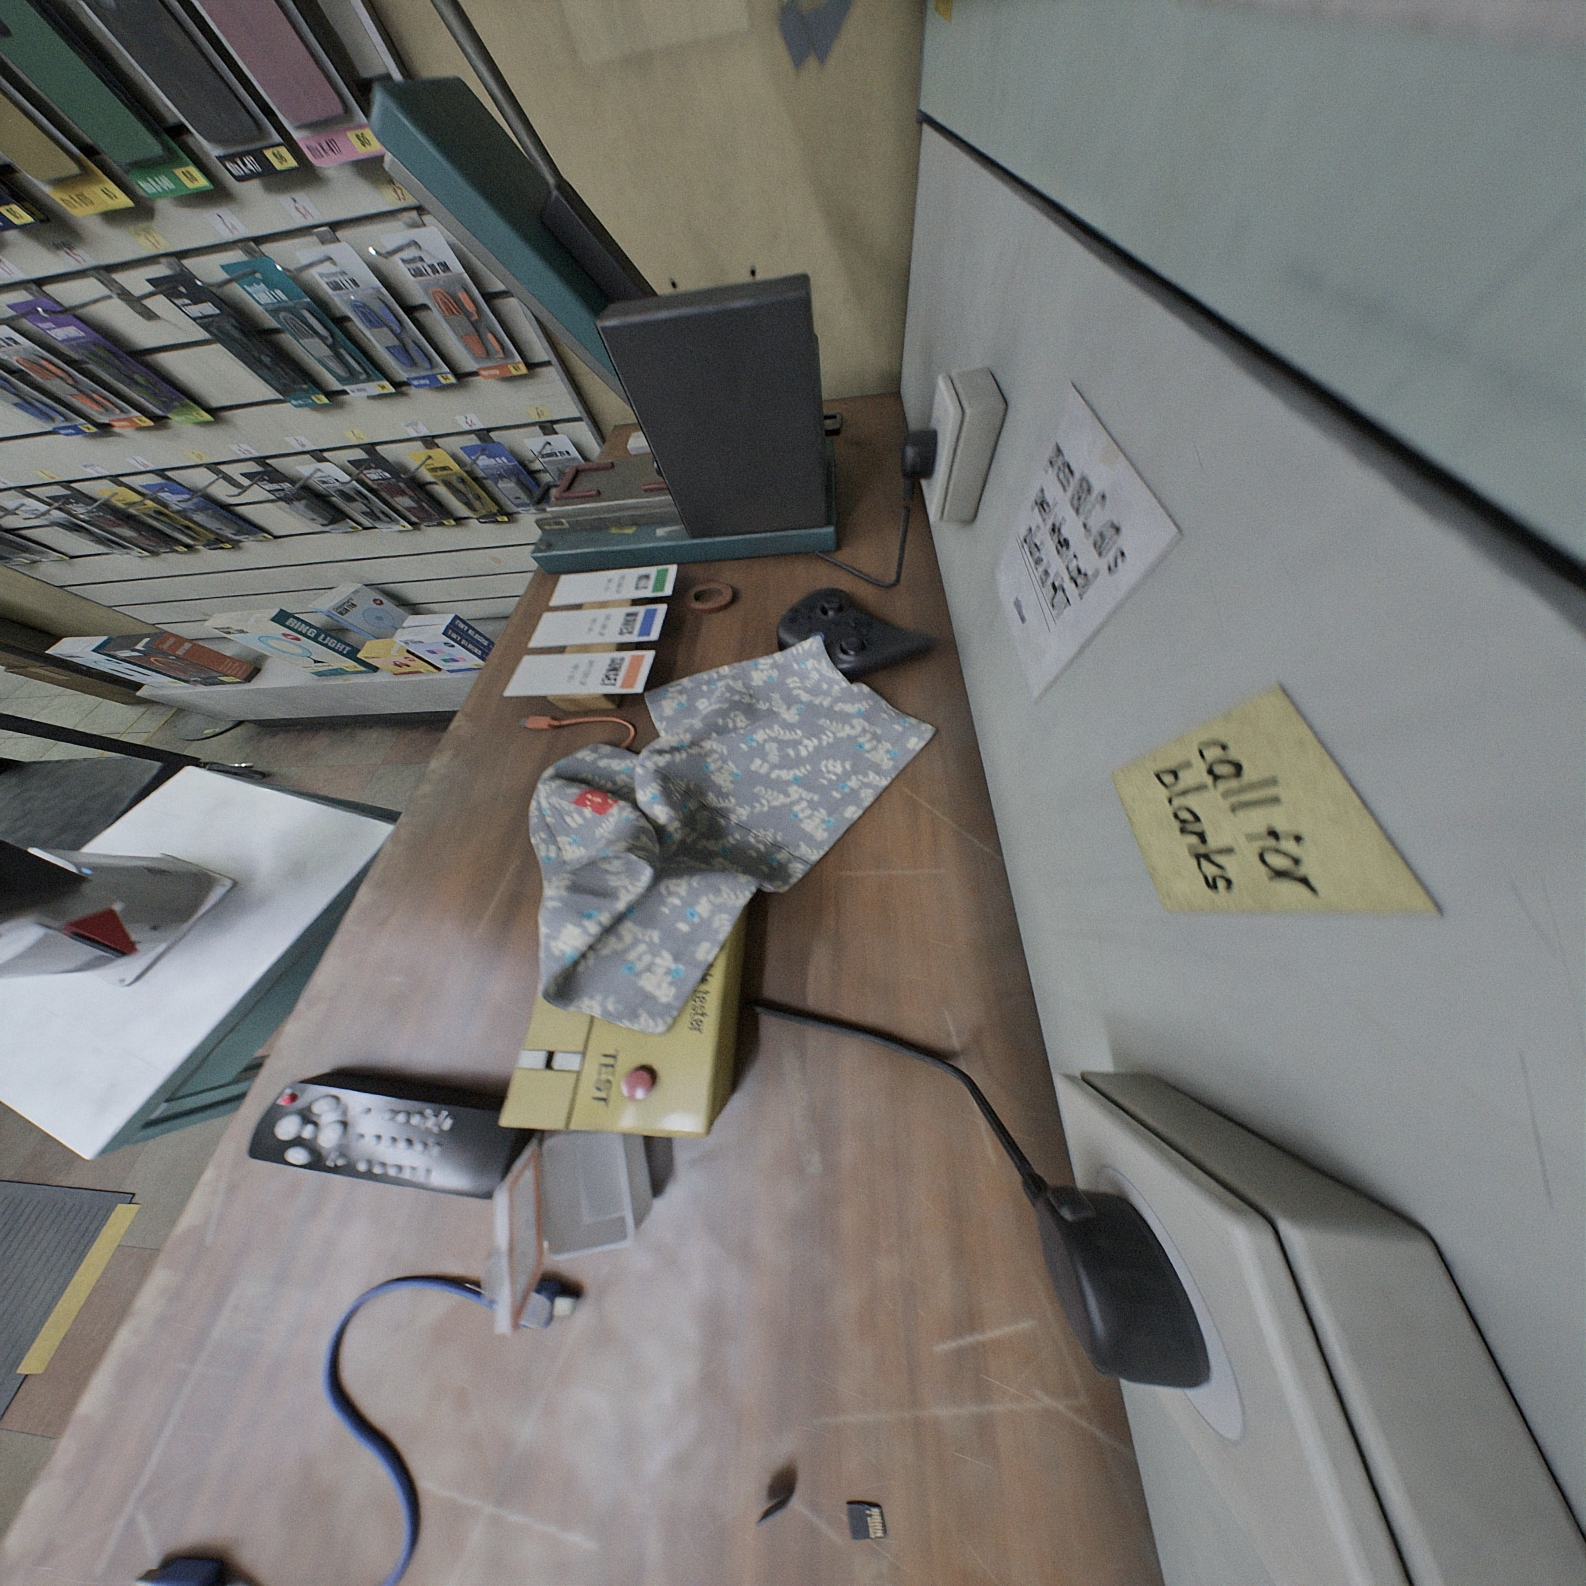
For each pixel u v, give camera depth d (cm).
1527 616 6.7
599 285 36.0
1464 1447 6.8
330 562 108.4
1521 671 6.8
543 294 33.5
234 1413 20.9
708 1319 20.8
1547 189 6.0
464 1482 19.1
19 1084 32.6
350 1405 20.7
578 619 45.0
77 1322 79.3
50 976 36.9
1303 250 9.1
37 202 52.6
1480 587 7.2
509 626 50.5
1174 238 12.5
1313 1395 7.3
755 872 31.2
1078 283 18.5
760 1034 26.7
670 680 43.1
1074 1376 18.8
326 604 105.7
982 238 30.0
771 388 35.1
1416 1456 6.8
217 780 46.7
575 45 43.5
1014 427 25.8
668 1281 21.6
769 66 44.5
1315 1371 7.4
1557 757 6.4
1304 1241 8.1
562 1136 23.4
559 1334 21.1
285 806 43.8
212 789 46.1
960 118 32.1
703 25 42.4
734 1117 24.7
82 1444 20.9
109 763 128.7
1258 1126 11.6
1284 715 10.4
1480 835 7.3
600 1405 19.8
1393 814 8.4
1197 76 11.6
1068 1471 17.6
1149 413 14.6
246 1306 22.8
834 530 48.2
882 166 50.4
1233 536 11.6
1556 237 5.9
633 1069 22.7
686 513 46.3
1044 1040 24.9
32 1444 72.0
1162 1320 9.3
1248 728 11.3
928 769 34.9
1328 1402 7.2
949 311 39.3
